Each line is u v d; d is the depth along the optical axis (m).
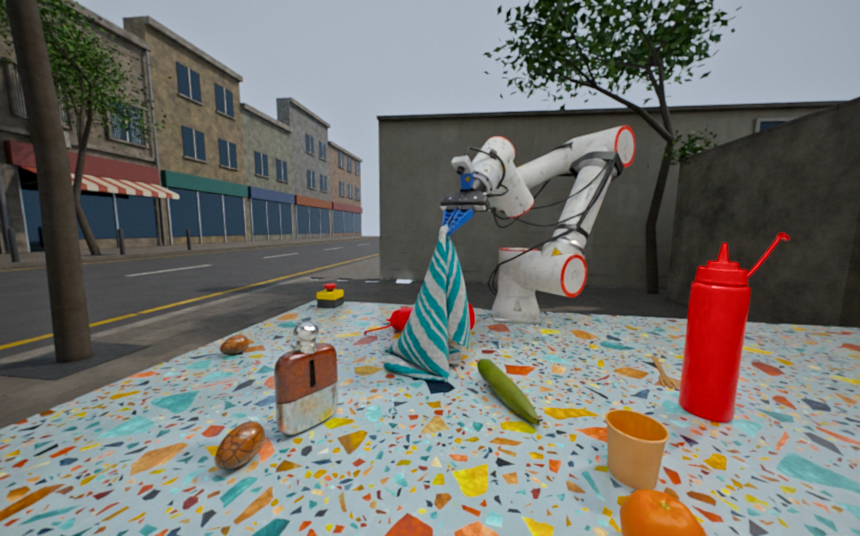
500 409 0.488
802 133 2.744
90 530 0.287
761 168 3.134
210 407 0.484
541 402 0.510
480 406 0.496
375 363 0.649
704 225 3.901
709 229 3.815
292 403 0.407
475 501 0.323
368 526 0.294
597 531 0.292
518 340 0.794
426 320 0.590
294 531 0.288
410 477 0.353
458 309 0.615
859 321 2.414
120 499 0.320
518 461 0.379
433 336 0.578
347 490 0.334
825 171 2.553
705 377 0.462
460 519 0.302
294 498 0.323
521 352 0.717
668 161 4.764
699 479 0.355
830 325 2.487
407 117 5.621
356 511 0.309
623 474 0.345
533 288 0.904
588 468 0.369
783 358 0.701
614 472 0.355
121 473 0.353
